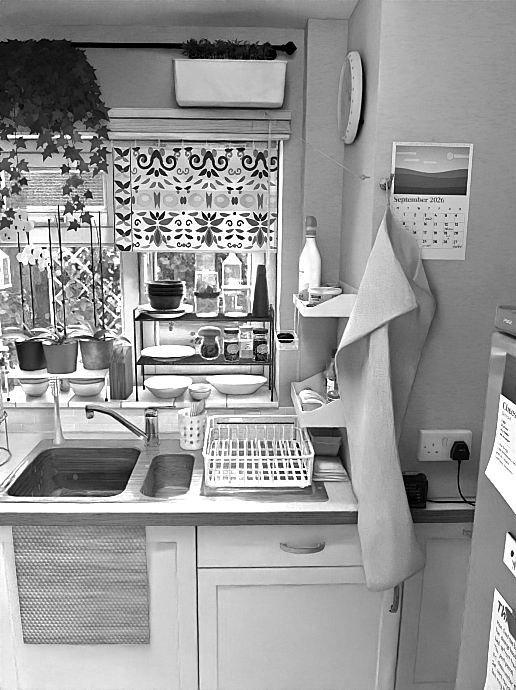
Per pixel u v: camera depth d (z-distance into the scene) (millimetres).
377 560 1476
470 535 1567
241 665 1657
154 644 1633
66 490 1977
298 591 1613
